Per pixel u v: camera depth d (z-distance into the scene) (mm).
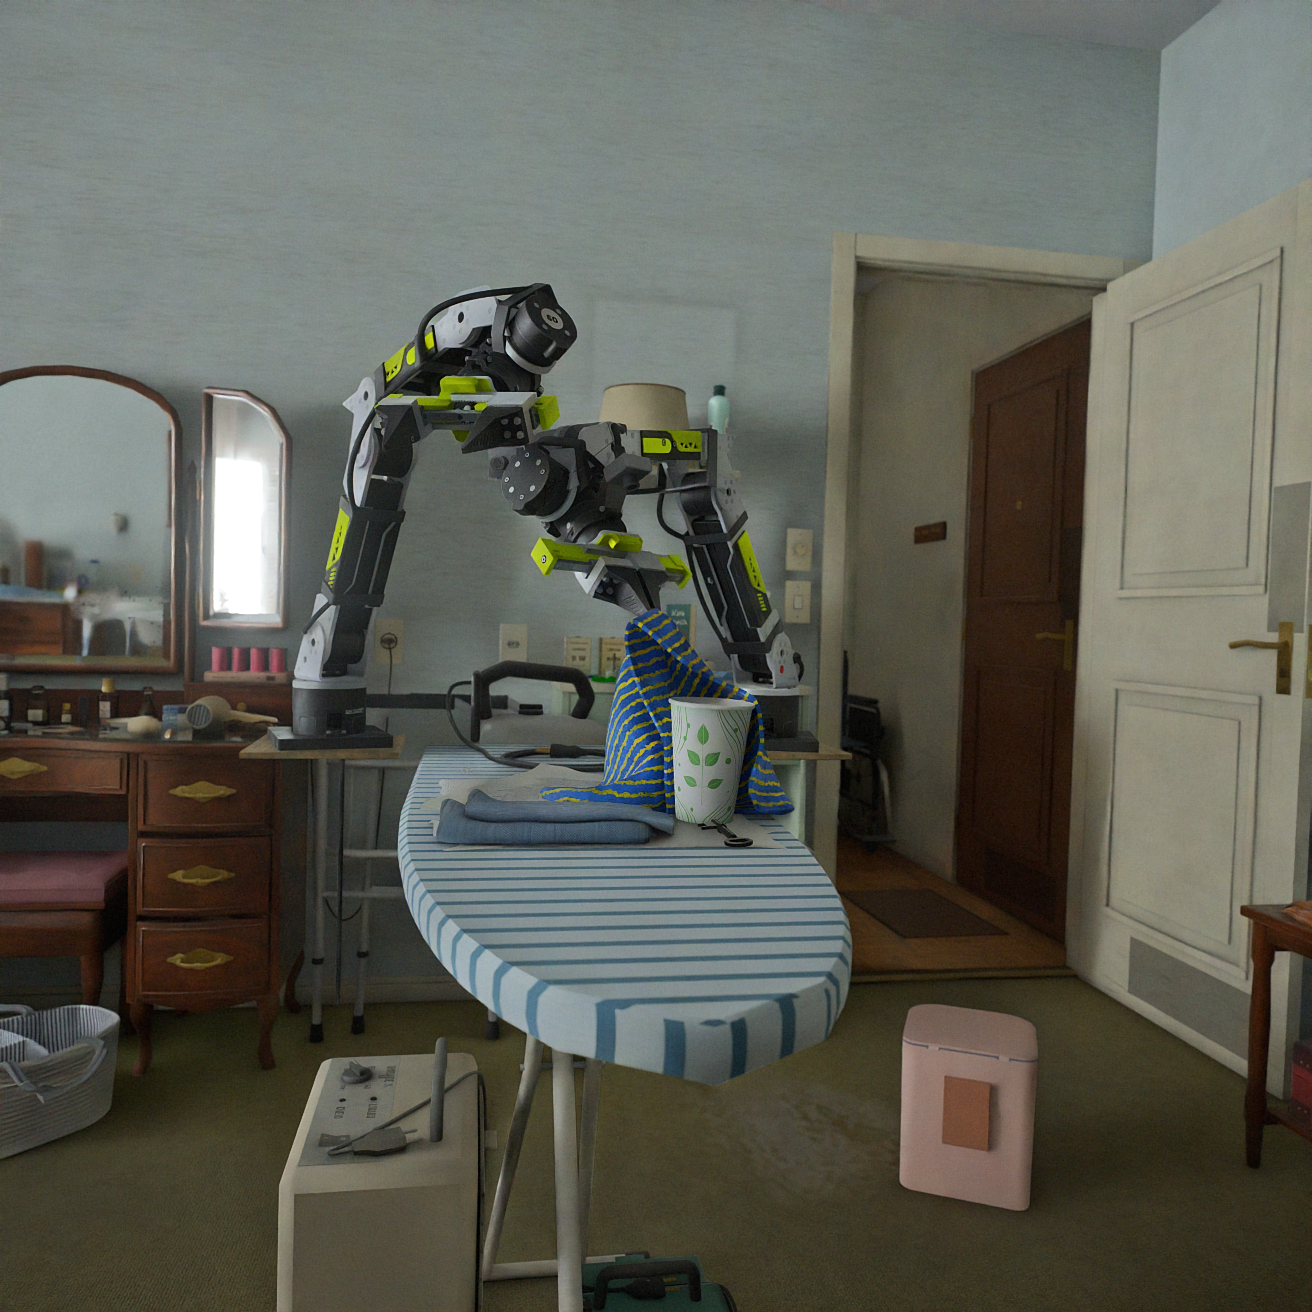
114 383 2582
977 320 4215
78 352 2633
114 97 2625
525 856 802
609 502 1069
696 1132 2148
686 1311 1239
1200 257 2692
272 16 2681
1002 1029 2002
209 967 2316
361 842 2796
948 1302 1630
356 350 2746
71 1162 1964
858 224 2965
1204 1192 1974
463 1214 1073
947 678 4409
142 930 2296
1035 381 3745
